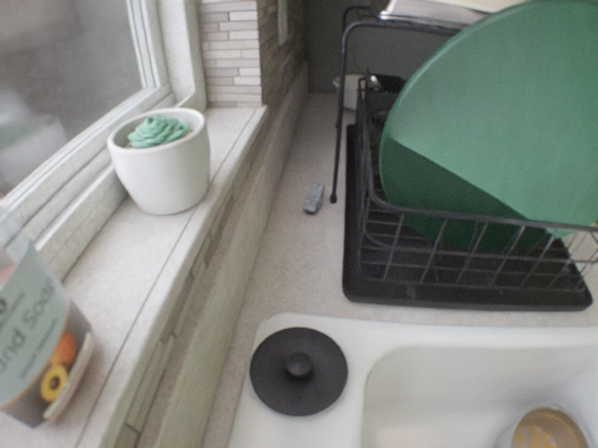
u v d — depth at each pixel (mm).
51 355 123
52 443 120
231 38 379
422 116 247
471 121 241
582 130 217
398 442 397
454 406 406
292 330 323
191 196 257
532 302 350
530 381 350
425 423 412
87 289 200
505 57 190
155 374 197
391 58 839
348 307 370
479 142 255
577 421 313
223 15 360
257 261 429
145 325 181
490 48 188
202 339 250
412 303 352
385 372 352
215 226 302
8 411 100
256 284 399
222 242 316
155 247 233
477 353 321
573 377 338
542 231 334
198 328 242
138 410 173
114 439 136
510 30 174
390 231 463
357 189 487
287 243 454
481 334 317
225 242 316
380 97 516
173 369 214
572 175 258
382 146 281
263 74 431
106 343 170
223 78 416
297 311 368
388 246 324
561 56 175
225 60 400
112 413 138
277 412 268
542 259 299
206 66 408
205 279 280
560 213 303
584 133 218
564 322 324
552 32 164
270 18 430
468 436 389
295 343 313
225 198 328
